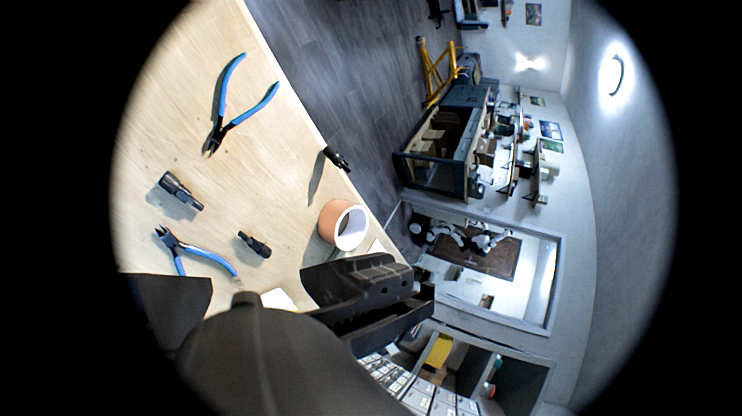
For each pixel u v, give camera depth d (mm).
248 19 117
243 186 193
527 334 1106
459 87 3021
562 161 2006
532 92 3302
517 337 1125
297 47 831
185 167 122
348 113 1389
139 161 74
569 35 1874
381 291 78
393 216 2462
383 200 2163
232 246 189
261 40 145
